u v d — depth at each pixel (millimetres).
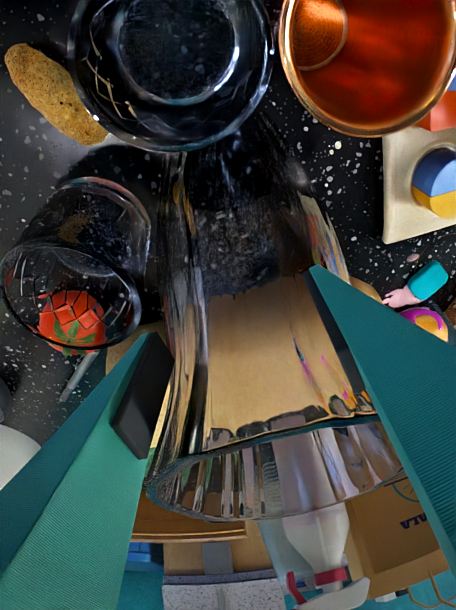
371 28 196
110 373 62
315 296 65
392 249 297
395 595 635
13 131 227
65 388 319
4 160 234
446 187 231
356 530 273
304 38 224
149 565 876
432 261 307
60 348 247
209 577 752
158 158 245
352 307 52
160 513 418
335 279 65
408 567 197
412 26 159
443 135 247
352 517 292
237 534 385
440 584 689
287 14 124
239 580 734
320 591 869
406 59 165
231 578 745
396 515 277
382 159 263
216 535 384
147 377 63
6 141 229
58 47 212
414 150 248
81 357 310
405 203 260
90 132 212
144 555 861
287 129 247
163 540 376
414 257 304
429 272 303
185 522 402
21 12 201
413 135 245
